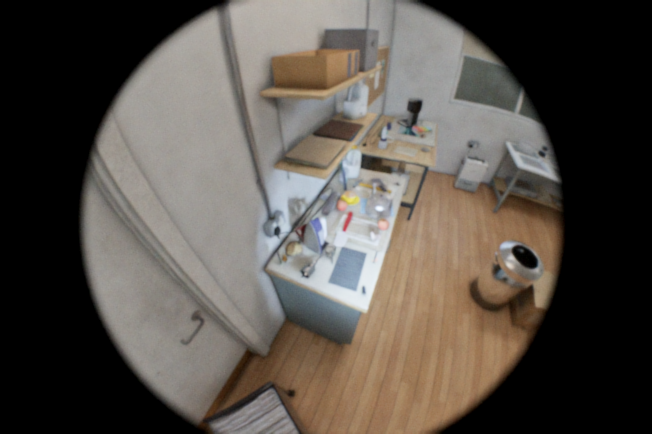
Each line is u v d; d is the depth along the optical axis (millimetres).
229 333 1271
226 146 758
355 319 1222
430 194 3134
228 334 1263
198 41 517
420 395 1396
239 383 1491
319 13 989
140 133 475
